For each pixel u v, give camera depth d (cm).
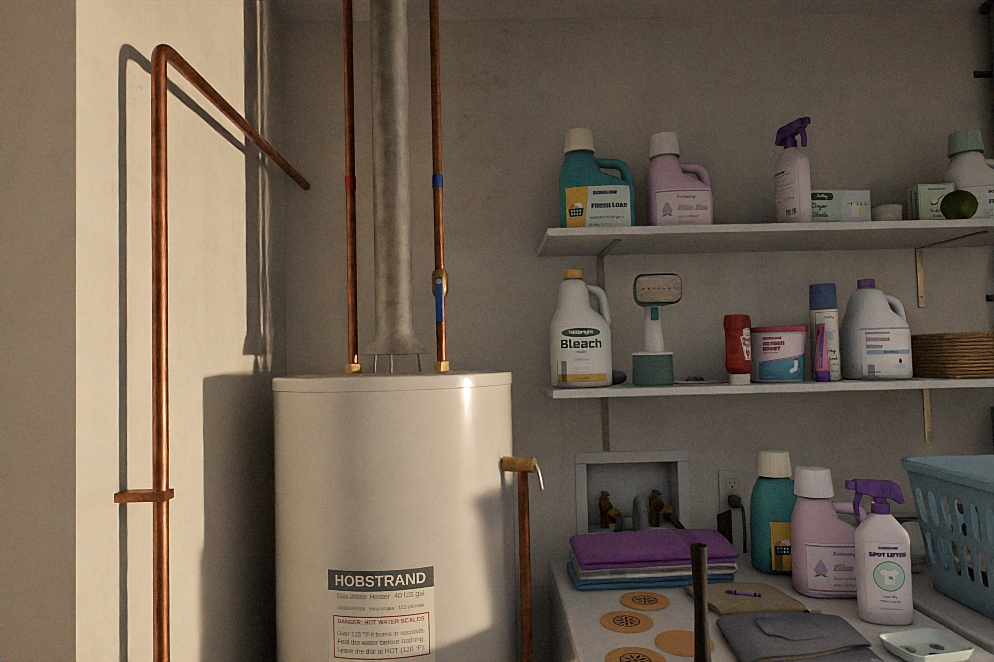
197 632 118.4
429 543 117.8
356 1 169.3
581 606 131.9
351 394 117.4
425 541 117.5
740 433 176.5
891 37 181.7
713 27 180.9
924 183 180.2
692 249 171.5
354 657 115.4
